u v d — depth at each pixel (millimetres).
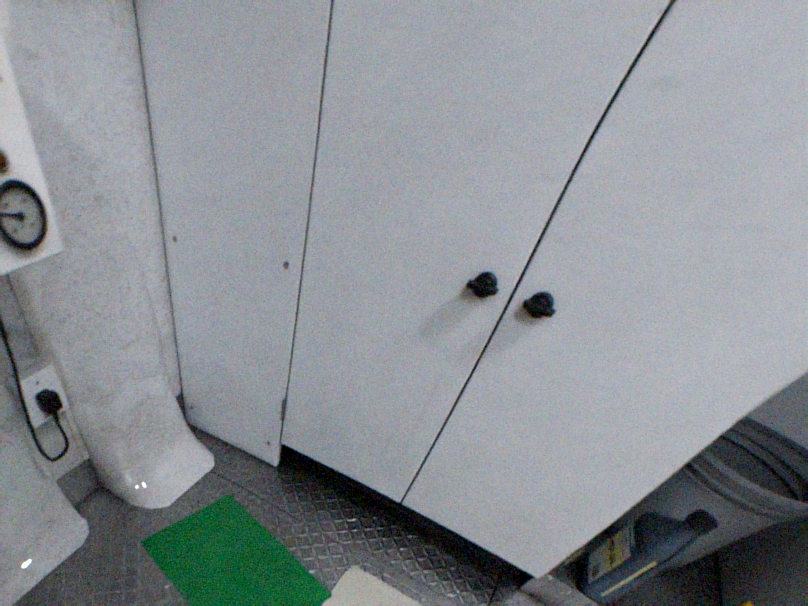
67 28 357
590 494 497
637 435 408
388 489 744
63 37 359
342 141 385
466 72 286
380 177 392
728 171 244
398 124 343
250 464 918
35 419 617
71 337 607
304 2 311
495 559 760
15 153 299
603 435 436
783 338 276
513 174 319
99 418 727
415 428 614
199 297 687
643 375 364
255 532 804
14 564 728
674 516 585
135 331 698
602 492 483
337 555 776
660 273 300
